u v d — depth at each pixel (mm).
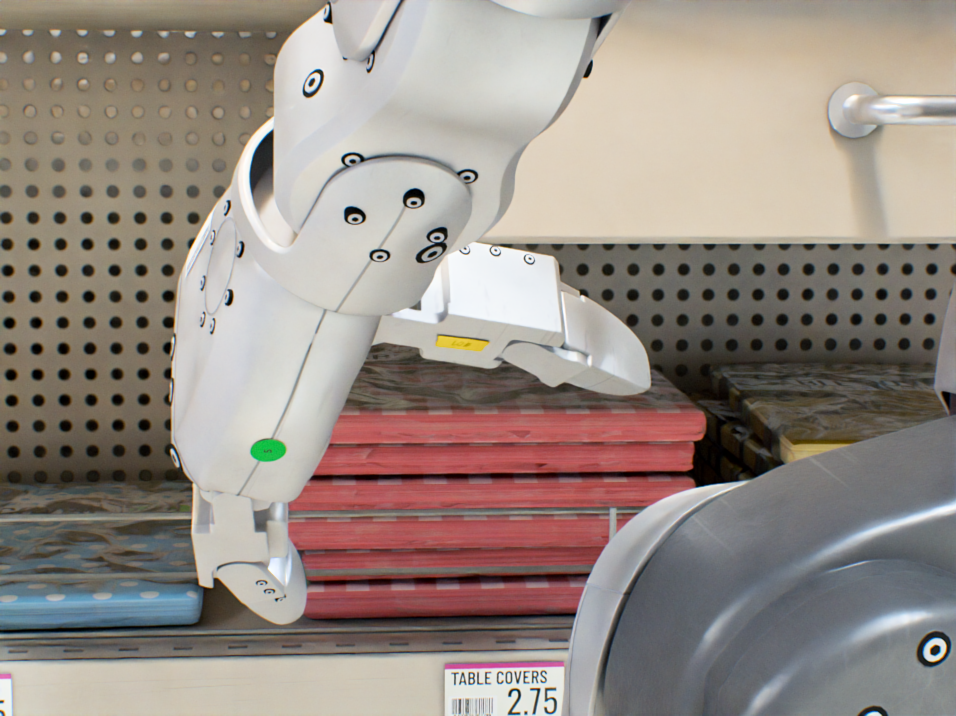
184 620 836
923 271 1157
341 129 390
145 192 1105
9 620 825
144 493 1053
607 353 503
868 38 595
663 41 589
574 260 1135
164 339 1119
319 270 422
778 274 1148
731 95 593
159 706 792
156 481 1089
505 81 370
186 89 1098
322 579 851
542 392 888
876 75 597
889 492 408
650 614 418
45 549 919
